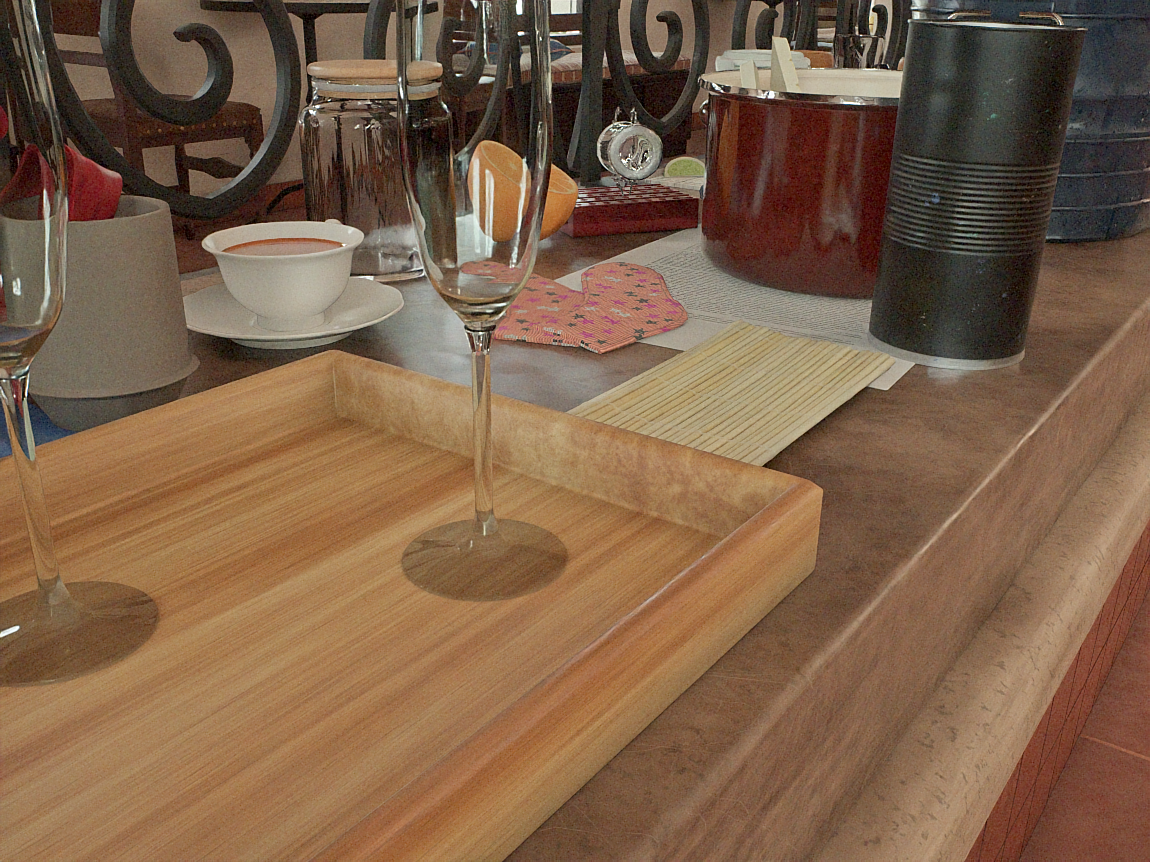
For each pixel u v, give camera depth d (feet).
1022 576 2.184
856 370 2.141
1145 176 3.377
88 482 1.557
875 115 2.529
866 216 2.617
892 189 2.274
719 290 2.799
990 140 2.094
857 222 2.625
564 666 1.050
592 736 1.076
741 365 2.192
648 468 1.560
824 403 1.986
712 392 2.049
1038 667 1.948
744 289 2.811
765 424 1.911
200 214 2.919
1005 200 2.136
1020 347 2.307
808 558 1.456
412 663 1.234
